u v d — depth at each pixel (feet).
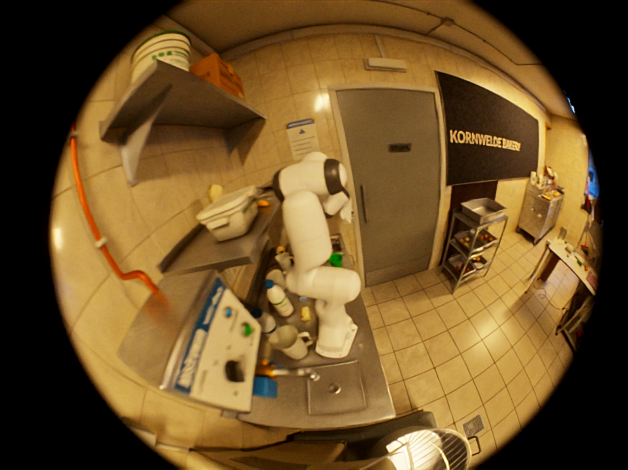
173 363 0.311
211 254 1.232
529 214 4.645
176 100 0.852
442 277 5.680
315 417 1.146
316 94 2.985
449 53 1.962
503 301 3.538
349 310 2.525
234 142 2.932
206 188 2.209
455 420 1.365
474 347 2.910
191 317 0.517
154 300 0.598
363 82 2.819
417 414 1.677
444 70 2.397
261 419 1.094
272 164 3.781
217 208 1.184
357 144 3.711
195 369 0.390
